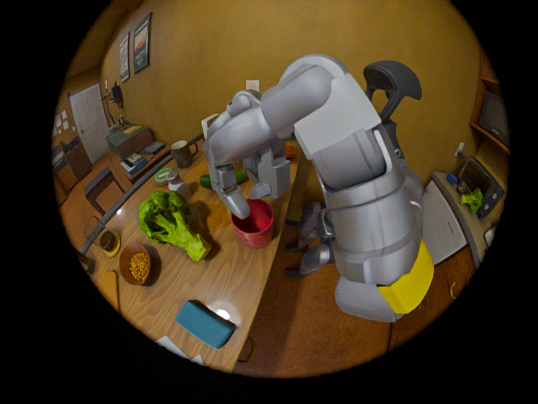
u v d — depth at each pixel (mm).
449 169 478
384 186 54
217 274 178
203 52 531
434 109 381
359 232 56
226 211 320
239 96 243
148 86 723
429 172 558
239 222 263
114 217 176
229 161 127
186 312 75
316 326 361
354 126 65
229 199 144
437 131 424
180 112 787
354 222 59
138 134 815
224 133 113
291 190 405
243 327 88
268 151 124
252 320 104
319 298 575
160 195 183
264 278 187
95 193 476
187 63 578
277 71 536
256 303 138
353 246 57
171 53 545
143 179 340
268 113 92
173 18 390
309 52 459
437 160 498
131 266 99
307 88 71
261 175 137
